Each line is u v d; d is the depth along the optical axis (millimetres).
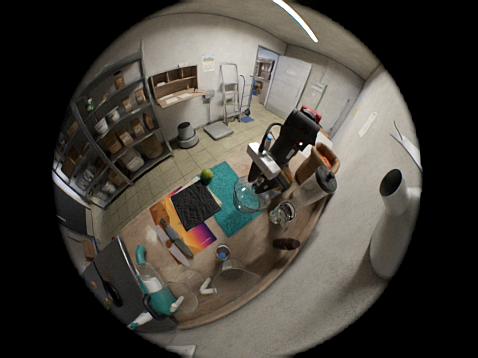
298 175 599
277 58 1606
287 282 236
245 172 620
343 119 1571
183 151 1798
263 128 2418
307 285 160
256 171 309
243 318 145
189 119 1828
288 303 136
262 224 479
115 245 253
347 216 247
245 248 415
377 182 150
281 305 143
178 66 819
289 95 2223
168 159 1677
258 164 225
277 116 2950
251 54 1240
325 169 316
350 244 148
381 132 151
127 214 1063
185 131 1577
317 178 304
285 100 2424
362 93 543
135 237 342
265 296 228
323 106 1846
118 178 1075
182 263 341
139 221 393
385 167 116
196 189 528
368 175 223
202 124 2151
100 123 396
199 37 538
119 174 990
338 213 319
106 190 884
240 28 555
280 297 182
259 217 496
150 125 1066
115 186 1097
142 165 1391
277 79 2105
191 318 164
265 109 3128
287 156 221
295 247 290
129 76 429
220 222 463
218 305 245
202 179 565
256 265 375
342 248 168
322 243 278
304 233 422
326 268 162
